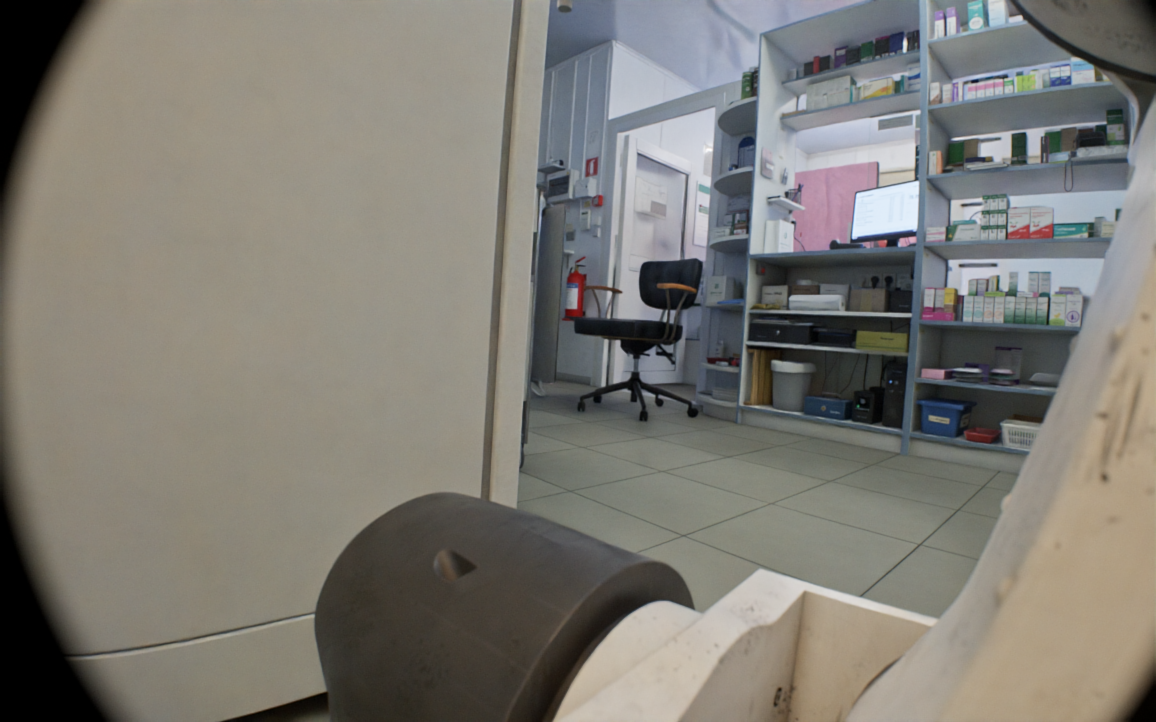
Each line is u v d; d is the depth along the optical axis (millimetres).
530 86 713
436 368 647
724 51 4311
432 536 259
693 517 1367
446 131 635
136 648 436
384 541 266
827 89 2866
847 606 247
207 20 449
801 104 5195
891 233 2654
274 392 523
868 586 1011
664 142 4769
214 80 461
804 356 3092
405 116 598
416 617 221
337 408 569
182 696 462
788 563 1111
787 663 250
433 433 650
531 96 716
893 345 2332
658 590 252
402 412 621
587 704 168
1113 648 91
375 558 259
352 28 546
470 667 195
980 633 116
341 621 244
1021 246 2068
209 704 480
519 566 231
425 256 628
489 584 224
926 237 2276
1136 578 90
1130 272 111
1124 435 93
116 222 418
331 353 561
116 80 403
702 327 3589
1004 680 104
